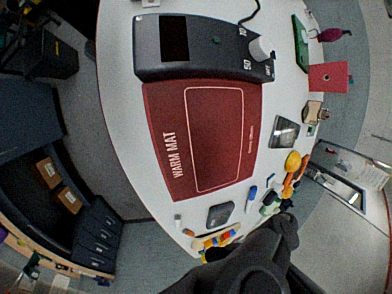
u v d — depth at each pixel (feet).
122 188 3.122
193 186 0.477
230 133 0.426
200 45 0.198
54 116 1.148
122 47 0.194
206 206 0.605
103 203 2.855
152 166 0.392
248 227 1.294
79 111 1.755
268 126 0.511
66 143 1.813
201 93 0.330
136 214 3.812
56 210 1.211
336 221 1.543
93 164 2.444
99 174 2.632
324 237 1.400
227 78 0.329
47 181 0.956
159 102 0.301
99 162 2.511
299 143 0.771
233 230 0.896
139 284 1.251
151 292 1.093
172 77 0.271
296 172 1.023
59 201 1.207
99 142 2.324
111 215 2.871
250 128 0.451
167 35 0.164
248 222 1.129
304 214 2.810
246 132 0.452
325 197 2.925
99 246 1.524
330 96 1.608
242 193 0.682
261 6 0.204
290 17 0.241
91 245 1.279
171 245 2.890
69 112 1.599
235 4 0.196
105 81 0.221
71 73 1.163
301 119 0.638
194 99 0.331
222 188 0.551
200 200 0.561
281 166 0.765
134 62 0.173
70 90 1.394
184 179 0.444
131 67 0.237
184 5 0.174
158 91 0.286
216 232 0.829
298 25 0.249
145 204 0.457
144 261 2.103
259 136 0.491
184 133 0.367
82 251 0.892
